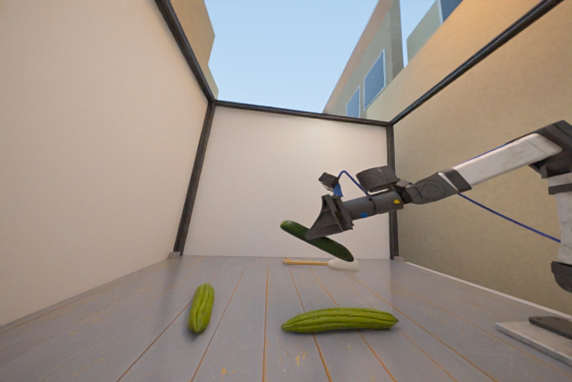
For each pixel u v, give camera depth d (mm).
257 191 906
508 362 254
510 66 857
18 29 258
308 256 874
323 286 502
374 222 961
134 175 506
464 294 500
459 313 390
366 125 1089
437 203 1154
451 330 325
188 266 635
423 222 1243
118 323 296
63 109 323
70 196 352
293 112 1001
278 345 263
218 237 834
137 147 505
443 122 1181
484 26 996
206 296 341
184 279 504
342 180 987
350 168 1010
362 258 910
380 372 224
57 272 346
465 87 1062
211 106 939
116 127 432
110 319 305
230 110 981
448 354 264
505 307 430
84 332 270
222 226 847
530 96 774
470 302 449
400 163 1550
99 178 406
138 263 567
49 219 323
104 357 227
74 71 333
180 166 746
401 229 1445
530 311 416
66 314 317
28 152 285
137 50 465
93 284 423
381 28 5222
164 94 591
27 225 294
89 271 409
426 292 501
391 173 386
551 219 675
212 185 881
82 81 348
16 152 272
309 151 996
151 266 615
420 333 312
